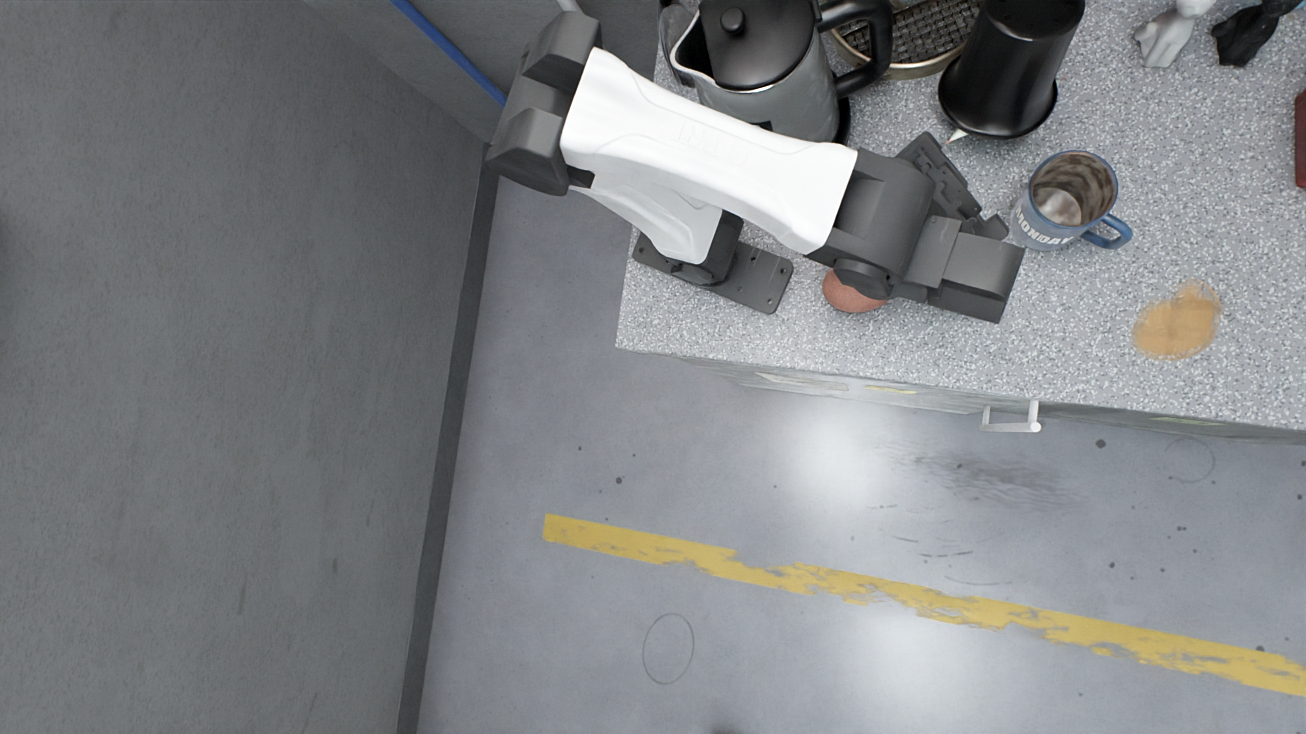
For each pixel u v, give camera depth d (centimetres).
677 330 83.4
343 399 147.1
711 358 82.0
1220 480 142.6
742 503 169.6
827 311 78.7
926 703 154.8
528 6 115.7
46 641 96.5
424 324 171.1
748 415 170.9
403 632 178.4
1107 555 147.2
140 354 104.1
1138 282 70.2
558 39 39.9
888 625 158.3
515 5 116.0
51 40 88.1
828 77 67.8
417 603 182.4
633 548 176.3
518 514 185.9
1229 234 68.3
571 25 39.7
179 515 113.6
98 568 102.1
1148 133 70.9
